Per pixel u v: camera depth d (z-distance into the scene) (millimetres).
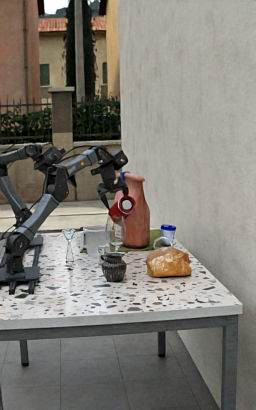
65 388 2899
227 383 1886
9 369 3137
